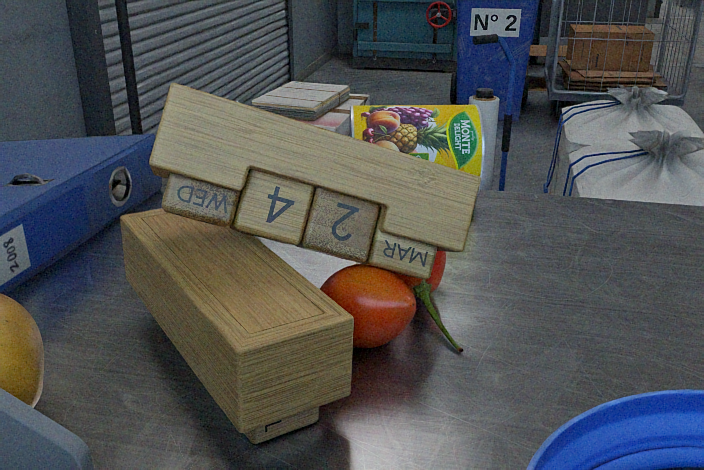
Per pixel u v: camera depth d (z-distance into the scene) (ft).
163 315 1.171
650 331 1.310
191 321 1.044
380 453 1.014
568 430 0.902
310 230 1.162
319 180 1.132
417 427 1.065
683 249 1.629
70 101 7.927
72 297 1.427
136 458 1.005
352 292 1.180
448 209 1.183
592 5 18.008
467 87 13.511
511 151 11.922
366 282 1.183
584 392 1.143
